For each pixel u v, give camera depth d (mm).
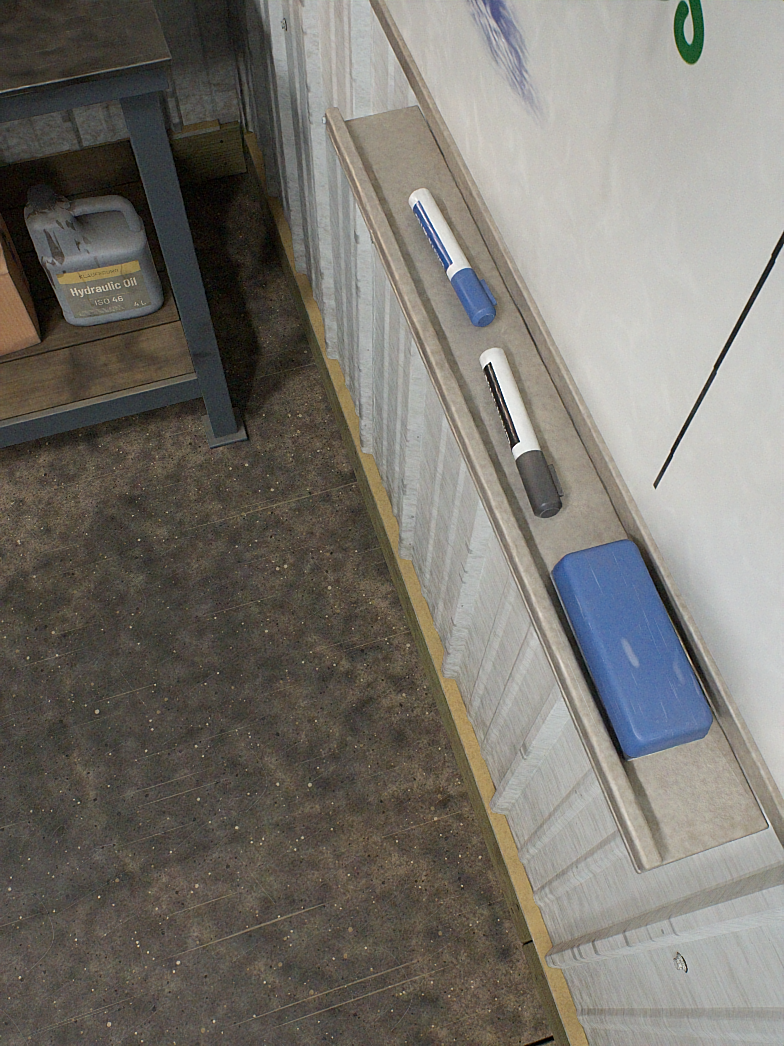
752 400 446
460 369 678
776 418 431
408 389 1225
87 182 2003
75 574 1823
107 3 1202
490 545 1113
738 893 650
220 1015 1483
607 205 533
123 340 1815
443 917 1550
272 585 1816
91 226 1681
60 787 1640
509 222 687
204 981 1504
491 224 715
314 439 1967
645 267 510
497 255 716
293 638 1768
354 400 1815
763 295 415
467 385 672
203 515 1883
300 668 1741
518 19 579
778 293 404
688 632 571
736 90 394
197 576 1823
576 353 634
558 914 1303
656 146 466
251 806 1628
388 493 1726
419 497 1452
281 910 1553
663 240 484
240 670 1738
